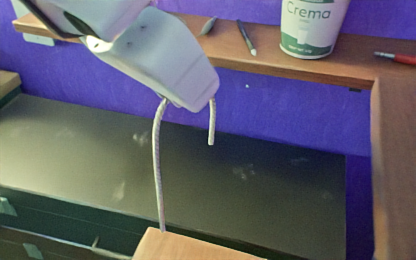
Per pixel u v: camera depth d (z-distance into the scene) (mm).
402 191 242
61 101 1021
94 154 866
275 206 755
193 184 798
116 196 773
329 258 672
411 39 724
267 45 714
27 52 1030
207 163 845
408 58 650
